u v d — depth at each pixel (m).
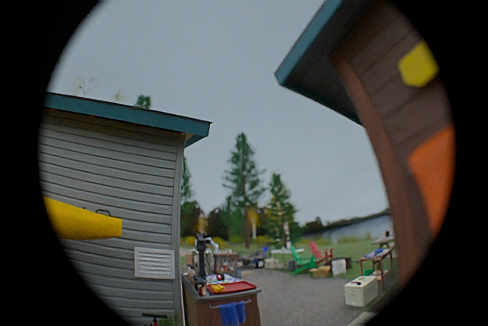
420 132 0.510
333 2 0.698
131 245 1.356
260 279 4.530
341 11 0.786
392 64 0.631
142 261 1.324
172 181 1.858
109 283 1.067
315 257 5.235
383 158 0.663
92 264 1.071
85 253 1.080
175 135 2.109
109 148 1.635
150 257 1.382
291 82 1.209
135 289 1.172
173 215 1.695
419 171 0.408
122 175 1.605
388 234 3.277
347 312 1.622
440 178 0.325
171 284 1.356
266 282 4.119
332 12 0.709
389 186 0.613
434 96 0.450
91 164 1.470
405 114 0.577
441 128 0.424
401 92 0.595
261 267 6.407
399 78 0.601
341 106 1.481
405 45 0.553
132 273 1.230
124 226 1.404
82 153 1.451
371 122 0.743
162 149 1.955
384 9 0.626
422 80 0.451
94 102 1.439
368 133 0.756
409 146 0.552
